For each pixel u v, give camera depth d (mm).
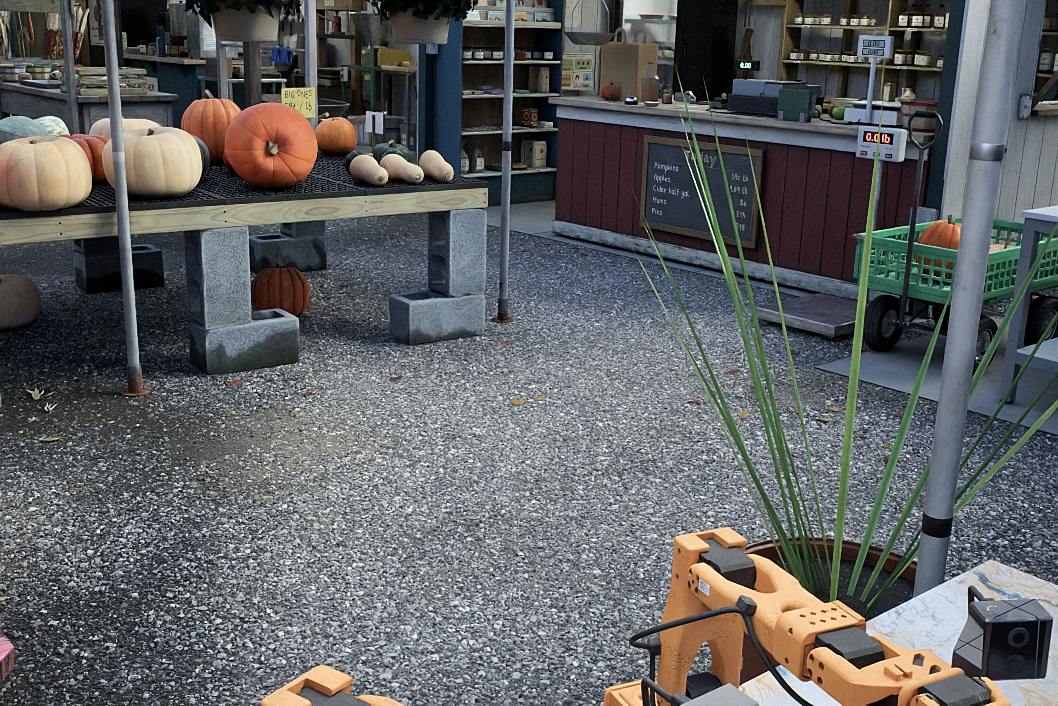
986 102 1564
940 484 1708
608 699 987
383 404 4381
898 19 8588
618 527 3389
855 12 9060
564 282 6543
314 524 3346
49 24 7553
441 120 8818
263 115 4656
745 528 3402
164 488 3561
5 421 4094
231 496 3516
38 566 3044
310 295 6047
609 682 2591
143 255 6026
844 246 6226
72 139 4664
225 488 3573
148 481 3613
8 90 8334
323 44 13926
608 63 7775
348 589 2962
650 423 4274
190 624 2772
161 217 4385
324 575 3033
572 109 7586
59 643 2678
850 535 3381
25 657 2612
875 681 675
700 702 585
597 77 10013
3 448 3832
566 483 3693
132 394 4393
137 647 2664
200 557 3123
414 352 5077
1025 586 1407
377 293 6146
